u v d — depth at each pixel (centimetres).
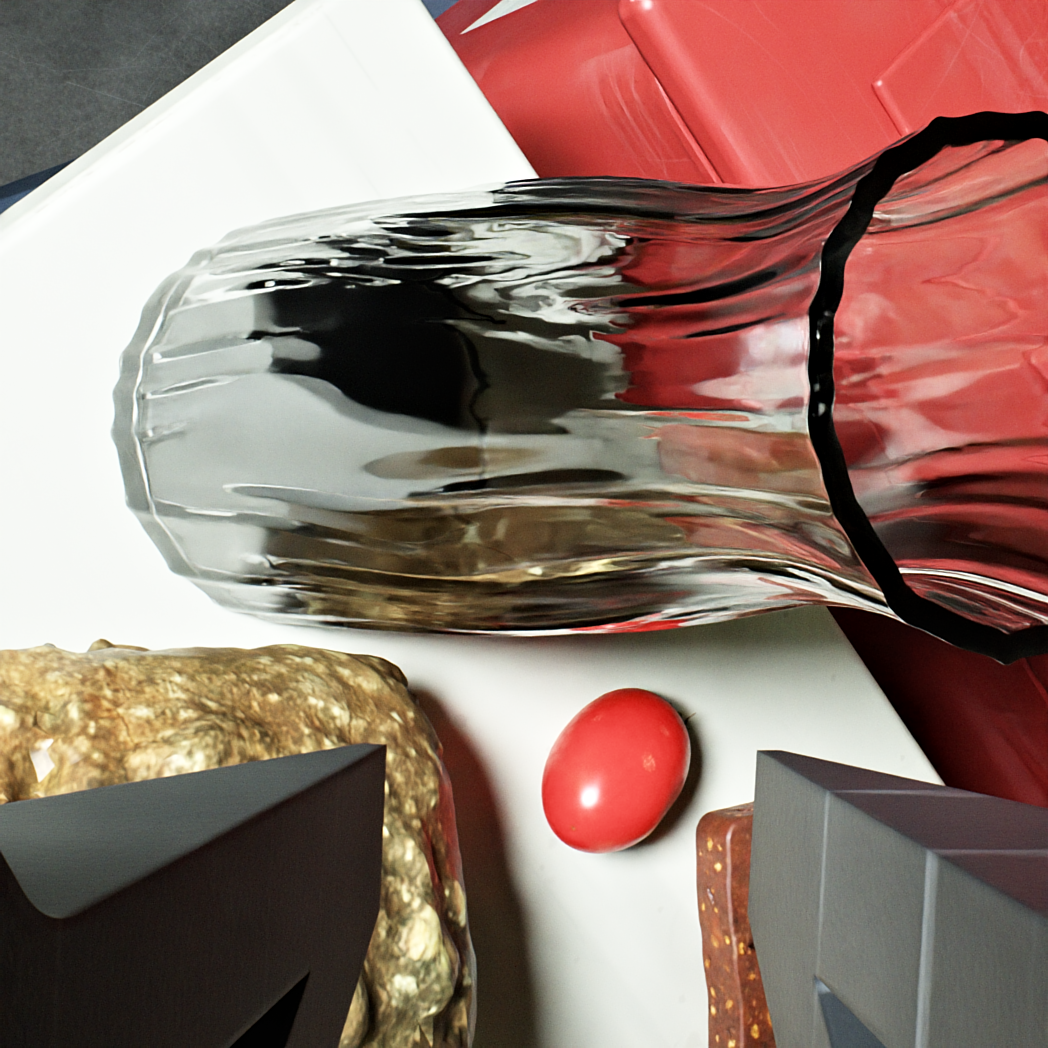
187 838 8.1
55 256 37.2
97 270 37.7
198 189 39.1
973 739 64.2
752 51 51.6
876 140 54.0
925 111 54.6
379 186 41.6
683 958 44.1
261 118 40.1
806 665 47.3
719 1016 43.8
